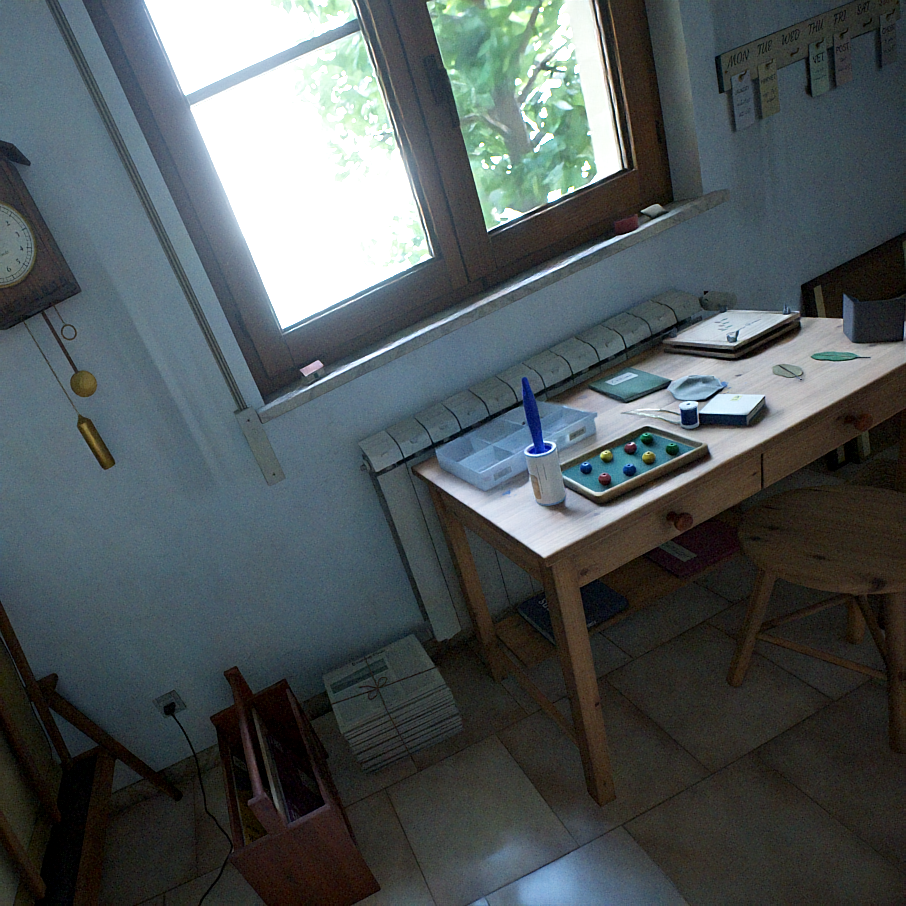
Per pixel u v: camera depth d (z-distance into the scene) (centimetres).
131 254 109.7
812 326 99.4
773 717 106.3
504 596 145.4
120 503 128.6
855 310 85.7
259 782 99.9
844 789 89.8
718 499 83.8
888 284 142.2
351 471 136.5
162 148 111.1
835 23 114.6
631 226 122.5
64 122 99.1
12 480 122.0
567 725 110.2
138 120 108.5
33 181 101.7
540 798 114.5
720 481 82.5
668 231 128.3
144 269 111.2
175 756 160.2
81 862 114.5
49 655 140.1
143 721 153.3
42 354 113.5
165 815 154.9
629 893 92.5
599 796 105.5
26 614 134.7
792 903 80.4
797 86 120.4
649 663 130.4
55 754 152.1
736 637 125.4
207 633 146.3
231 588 142.5
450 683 153.0
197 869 135.2
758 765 100.2
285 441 130.5
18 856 100.3
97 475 125.2
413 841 118.6
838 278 139.3
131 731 153.9
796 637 118.2
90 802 129.6
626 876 95.0
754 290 138.7
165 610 141.4
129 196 105.7
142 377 119.1
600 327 128.7
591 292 130.6
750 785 97.9
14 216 95.3
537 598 139.0
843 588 79.8
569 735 109.4
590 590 133.3
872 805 85.8
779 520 95.8
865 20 115.4
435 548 135.6
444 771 130.2
